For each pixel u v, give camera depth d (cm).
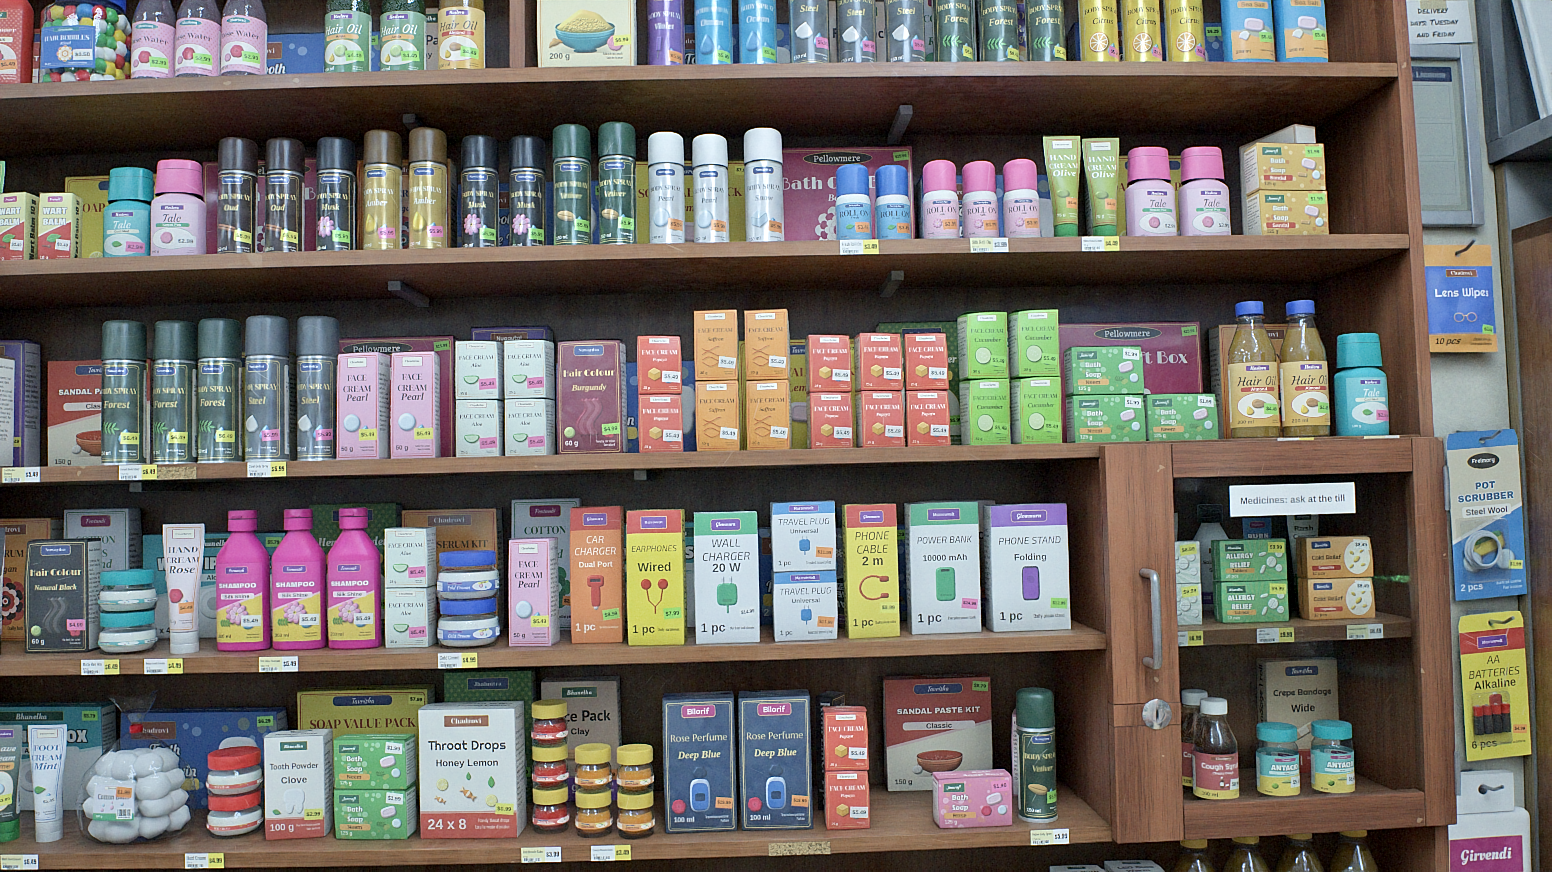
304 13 144.2
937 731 138.5
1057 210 128.4
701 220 126.9
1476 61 149.6
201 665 119.2
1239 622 127.5
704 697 124.5
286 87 122.3
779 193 128.8
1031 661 143.2
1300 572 129.7
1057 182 128.7
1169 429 128.1
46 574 124.3
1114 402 127.3
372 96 125.9
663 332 143.7
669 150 125.8
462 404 126.6
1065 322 145.4
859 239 126.4
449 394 138.5
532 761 136.9
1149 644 120.4
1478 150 147.0
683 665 141.9
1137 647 120.4
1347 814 120.2
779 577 123.7
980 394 126.9
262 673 140.2
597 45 125.0
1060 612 126.6
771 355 124.4
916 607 126.1
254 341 124.8
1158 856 142.6
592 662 120.5
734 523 123.3
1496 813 140.8
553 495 142.3
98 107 125.6
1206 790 127.2
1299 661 140.6
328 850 118.8
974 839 120.9
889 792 137.8
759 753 123.8
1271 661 140.9
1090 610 127.5
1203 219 130.1
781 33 141.9
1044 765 123.8
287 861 118.5
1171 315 145.9
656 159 125.9
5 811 122.1
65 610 124.3
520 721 125.6
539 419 126.6
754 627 123.0
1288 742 140.1
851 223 126.4
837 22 129.2
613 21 125.2
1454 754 120.8
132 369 125.7
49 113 126.7
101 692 139.4
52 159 142.3
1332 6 140.1
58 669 118.7
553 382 129.9
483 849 119.2
